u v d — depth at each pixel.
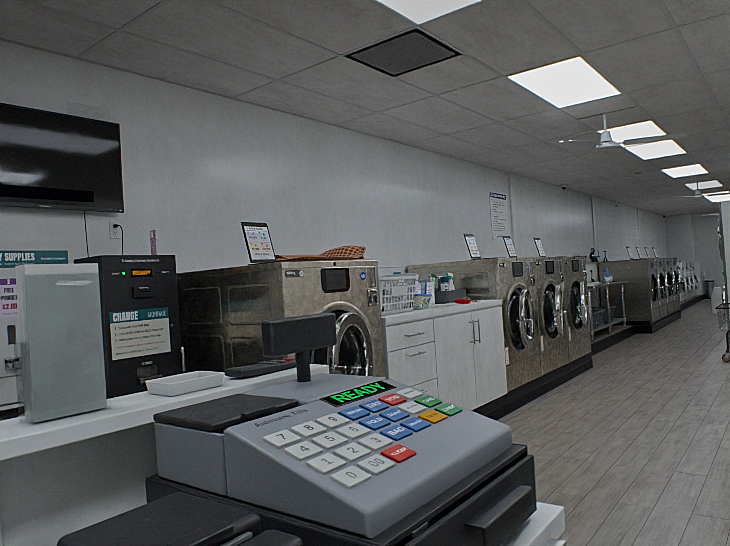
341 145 5.457
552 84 4.568
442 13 3.206
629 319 10.386
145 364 3.186
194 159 4.116
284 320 0.930
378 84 4.332
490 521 0.639
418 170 6.532
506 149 6.925
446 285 5.058
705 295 18.180
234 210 4.381
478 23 3.374
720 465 3.430
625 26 3.528
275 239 4.703
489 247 7.879
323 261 3.286
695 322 11.413
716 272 18.045
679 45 3.884
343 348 3.817
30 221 3.200
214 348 3.402
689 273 16.535
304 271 3.157
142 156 3.786
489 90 4.640
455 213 7.166
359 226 5.602
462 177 7.375
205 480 0.713
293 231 4.875
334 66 3.910
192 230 4.067
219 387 0.954
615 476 3.399
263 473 0.644
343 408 0.800
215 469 0.699
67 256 3.111
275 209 4.724
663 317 11.049
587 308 7.166
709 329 10.117
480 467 0.741
